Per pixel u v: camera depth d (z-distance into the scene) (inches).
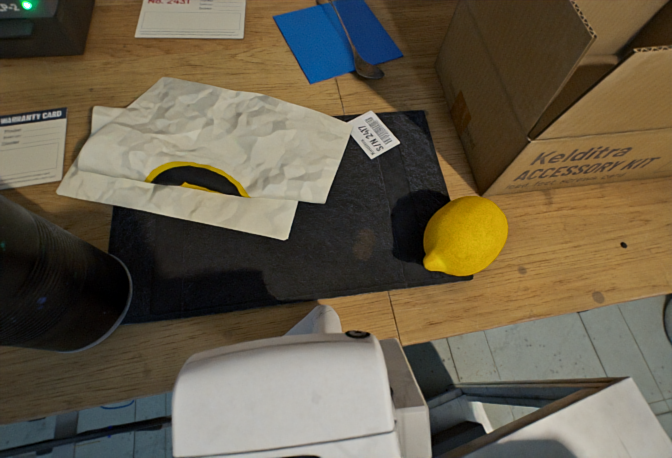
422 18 22.90
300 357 4.13
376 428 3.97
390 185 17.33
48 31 17.96
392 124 18.91
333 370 4.05
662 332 49.90
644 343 49.10
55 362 13.41
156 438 41.04
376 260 15.71
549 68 11.77
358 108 19.46
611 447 18.83
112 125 16.37
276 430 3.93
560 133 13.26
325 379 4.02
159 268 14.95
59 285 10.68
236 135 17.27
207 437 3.94
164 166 15.59
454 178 17.96
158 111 17.49
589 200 17.91
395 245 16.06
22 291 9.55
